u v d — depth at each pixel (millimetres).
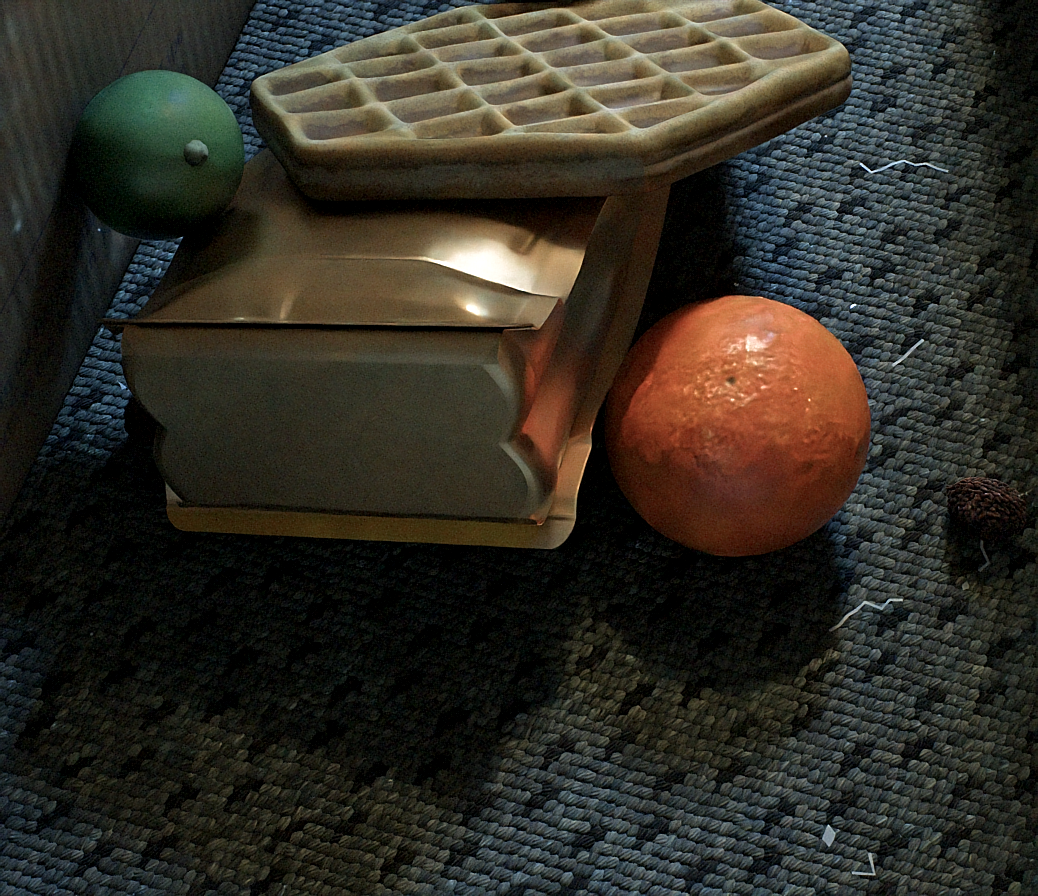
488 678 679
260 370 639
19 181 655
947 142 789
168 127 665
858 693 674
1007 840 648
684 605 691
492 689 677
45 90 658
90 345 747
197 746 668
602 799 657
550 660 681
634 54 718
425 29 791
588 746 666
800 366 656
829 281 757
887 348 741
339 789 660
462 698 675
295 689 677
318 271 645
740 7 773
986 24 818
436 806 656
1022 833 649
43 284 691
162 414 662
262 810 657
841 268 759
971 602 690
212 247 678
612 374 690
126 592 696
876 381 734
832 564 698
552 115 683
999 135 790
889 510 708
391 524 672
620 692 675
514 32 783
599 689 676
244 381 644
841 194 777
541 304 630
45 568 701
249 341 637
